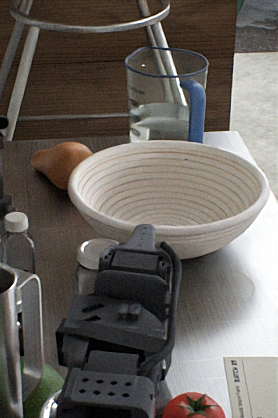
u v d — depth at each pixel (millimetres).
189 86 1312
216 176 1273
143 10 1874
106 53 2160
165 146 1293
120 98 2218
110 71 2184
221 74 2224
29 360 819
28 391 806
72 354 574
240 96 4066
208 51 2191
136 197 1274
